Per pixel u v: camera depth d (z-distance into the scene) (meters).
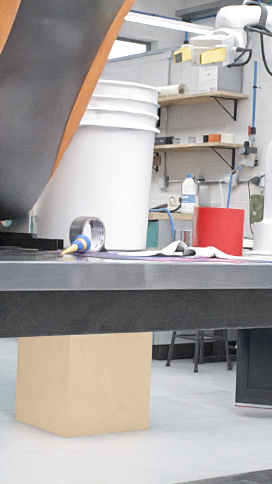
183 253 1.942
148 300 1.785
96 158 2.240
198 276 1.751
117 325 1.748
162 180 7.267
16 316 1.631
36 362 4.150
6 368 5.718
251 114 6.604
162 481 3.347
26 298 1.640
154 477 3.395
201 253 1.926
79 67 2.046
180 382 5.455
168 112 7.306
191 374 5.762
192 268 1.743
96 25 2.024
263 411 4.691
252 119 6.499
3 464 3.494
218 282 1.778
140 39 11.950
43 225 2.297
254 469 3.562
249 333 4.511
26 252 1.943
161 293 1.801
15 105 1.888
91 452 3.726
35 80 1.913
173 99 6.864
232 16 2.334
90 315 1.714
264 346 4.501
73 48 1.985
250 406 4.516
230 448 3.883
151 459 3.652
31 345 4.184
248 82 6.632
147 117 2.302
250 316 1.928
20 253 1.876
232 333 6.627
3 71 1.798
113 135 2.245
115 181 2.255
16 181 2.016
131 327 1.765
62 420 3.984
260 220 6.010
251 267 1.822
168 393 5.087
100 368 4.041
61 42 1.932
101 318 1.728
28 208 2.141
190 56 2.260
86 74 2.092
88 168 2.241
